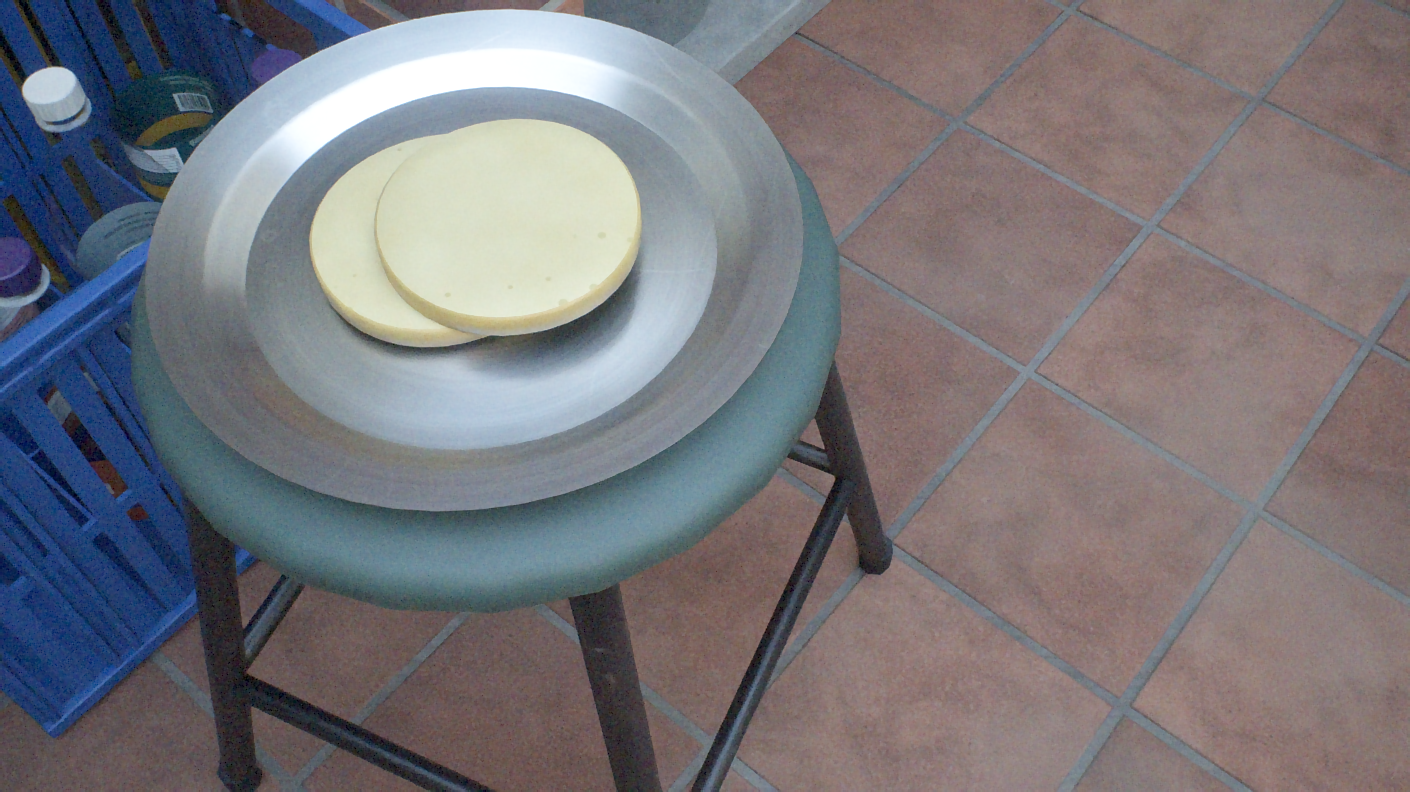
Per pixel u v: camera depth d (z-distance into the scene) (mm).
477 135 597
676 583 1012
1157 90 1303
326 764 936
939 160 1254
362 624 995
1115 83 1309
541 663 977
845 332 1142
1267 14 1363
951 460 1073
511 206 573
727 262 585
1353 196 1224
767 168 602
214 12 992
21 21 968
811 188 633
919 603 1001
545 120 639
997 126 1277
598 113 641
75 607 891
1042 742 941
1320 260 1182
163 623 973
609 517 529
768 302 559
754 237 583
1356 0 1374
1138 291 1165
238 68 1033
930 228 1207
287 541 528
